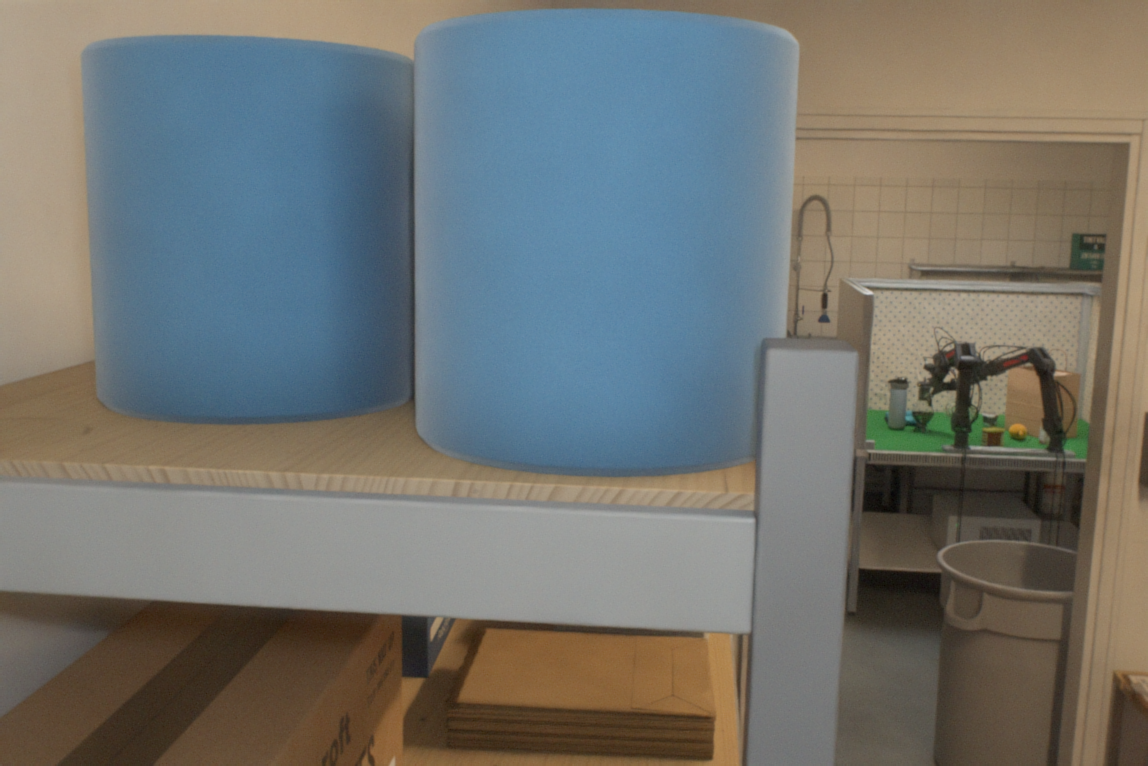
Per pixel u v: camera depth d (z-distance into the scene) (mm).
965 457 4926
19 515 438
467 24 446
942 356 5195
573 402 449
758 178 460
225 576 433
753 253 464
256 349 539
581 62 429
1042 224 6643
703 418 460
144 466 461
